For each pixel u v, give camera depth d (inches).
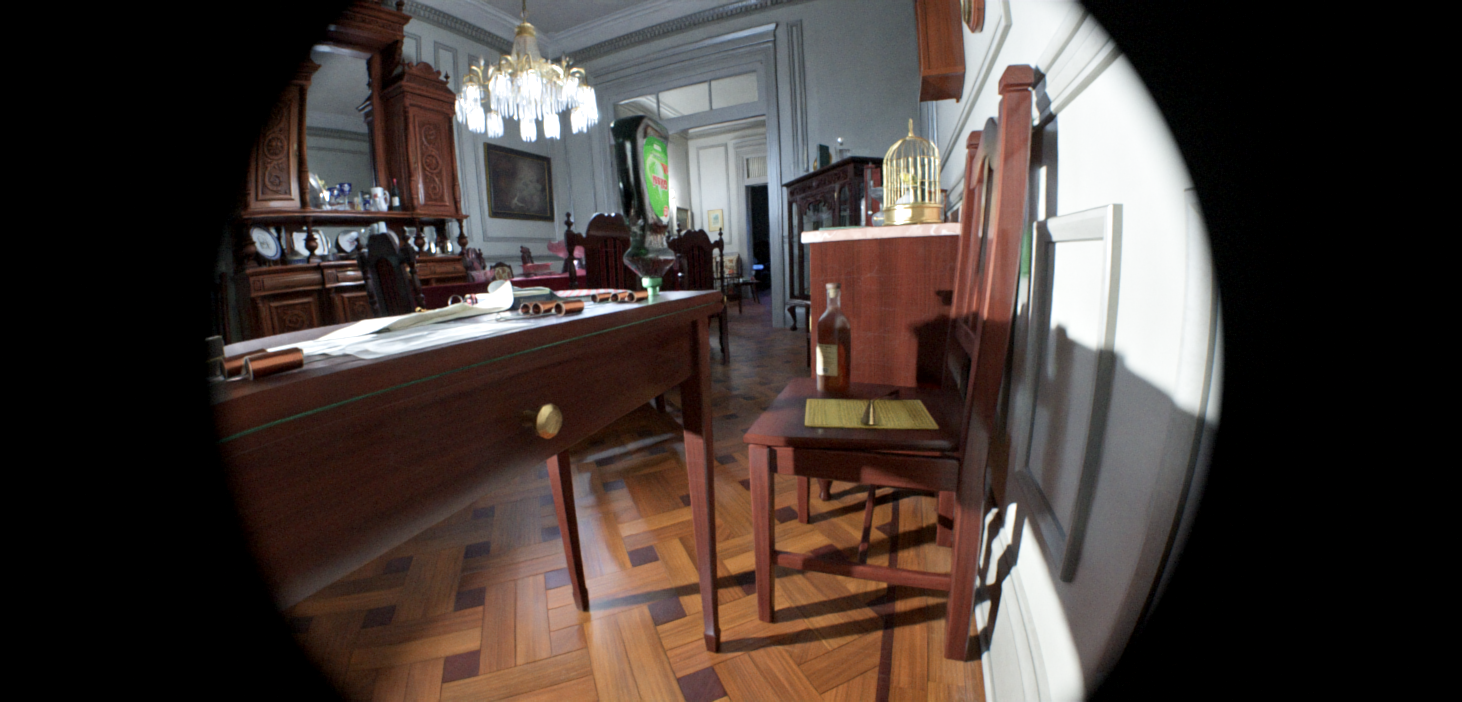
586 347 16.78
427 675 31.59
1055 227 23.07
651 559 46.99
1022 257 31.98
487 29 186.28
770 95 189.40
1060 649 19.20
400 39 138.63
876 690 29.68
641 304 21.17
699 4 189.07
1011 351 34.66
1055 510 23.07
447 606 39.87
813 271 50.26
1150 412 13.89
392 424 11.19
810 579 42.43
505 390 14.85
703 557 32.33
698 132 382.23
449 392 11.49
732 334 196.79
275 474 8.42
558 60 224.40
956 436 30.91
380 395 9.73
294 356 8.99
